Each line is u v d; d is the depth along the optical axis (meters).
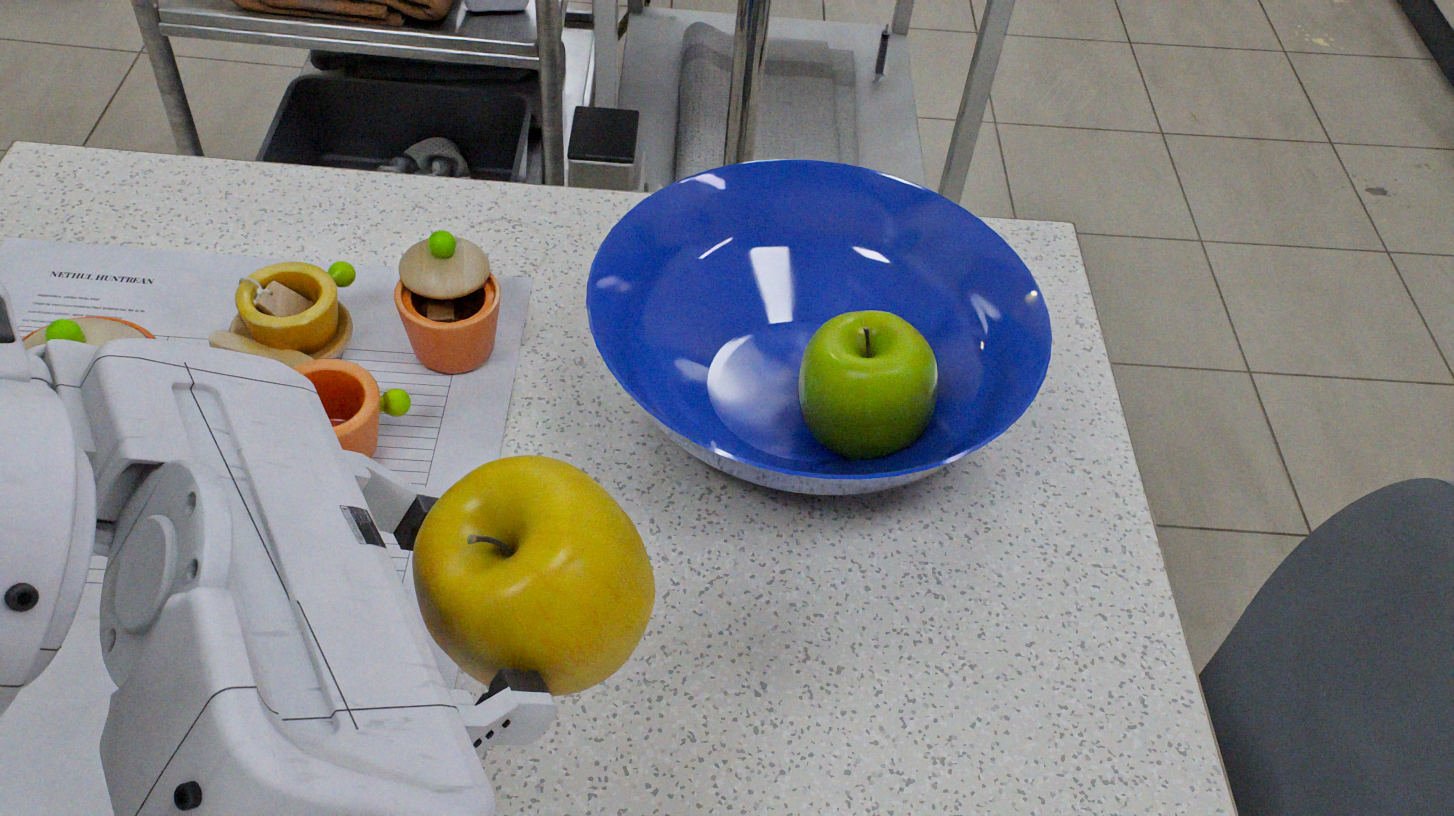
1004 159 2.185
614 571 0.397
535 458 0.413
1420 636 0.686
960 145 1.461
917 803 0.560
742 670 0.599
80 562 0.301
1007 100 2.310
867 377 0.641
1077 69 2.397
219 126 2.080
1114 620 0.635
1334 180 2.204
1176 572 1.601
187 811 0.285
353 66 1.735
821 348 0.656
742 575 0.636
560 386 0.716
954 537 0.663
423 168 1.668
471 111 1.670
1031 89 2.340
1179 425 1.778
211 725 0.283
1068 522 0.676
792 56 1.882
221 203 0.802
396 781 0.301
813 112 1.787
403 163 1.675
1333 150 2.266
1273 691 0.778
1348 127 2.319
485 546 0.405
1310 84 2.410
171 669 0.303
